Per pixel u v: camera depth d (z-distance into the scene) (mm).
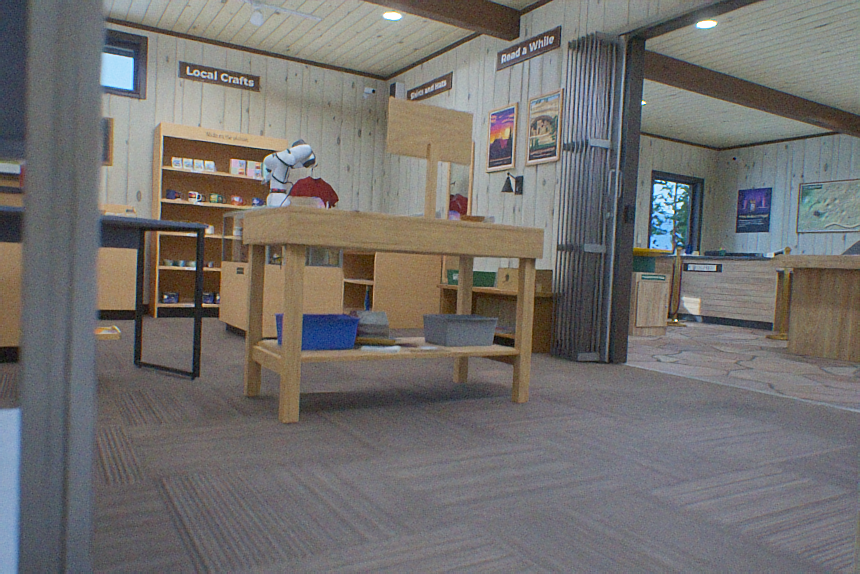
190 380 3119
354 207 7388
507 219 5479
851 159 8890
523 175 5313
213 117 6542
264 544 1374
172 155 6345
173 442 2083
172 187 6362
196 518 1492
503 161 5523
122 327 5142
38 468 432
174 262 6233
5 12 659
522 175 5320
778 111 7330
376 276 5977
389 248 2553
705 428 2637
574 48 4510
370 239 2509
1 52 796
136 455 1932
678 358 4899
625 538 1497
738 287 8548
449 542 1429
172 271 6406
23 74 893
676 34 5748
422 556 1354
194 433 2200
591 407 2942
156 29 6214
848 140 8929
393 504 1638
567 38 4896
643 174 9769
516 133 5389
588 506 1691
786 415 2974
